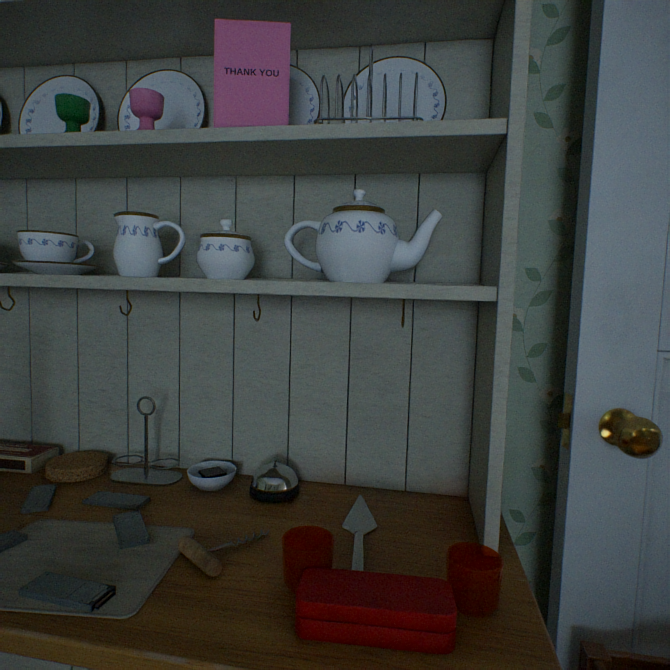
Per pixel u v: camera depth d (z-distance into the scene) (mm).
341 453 840
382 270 660
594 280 642
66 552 595
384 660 438
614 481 661
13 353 945
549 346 797
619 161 627
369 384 822
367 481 836
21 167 822
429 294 614
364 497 795
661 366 647
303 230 822
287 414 853
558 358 796
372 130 611
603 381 651
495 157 672
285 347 844
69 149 707
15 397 952
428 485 817
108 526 664
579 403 657
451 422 802
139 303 888
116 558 585
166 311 879
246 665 427
